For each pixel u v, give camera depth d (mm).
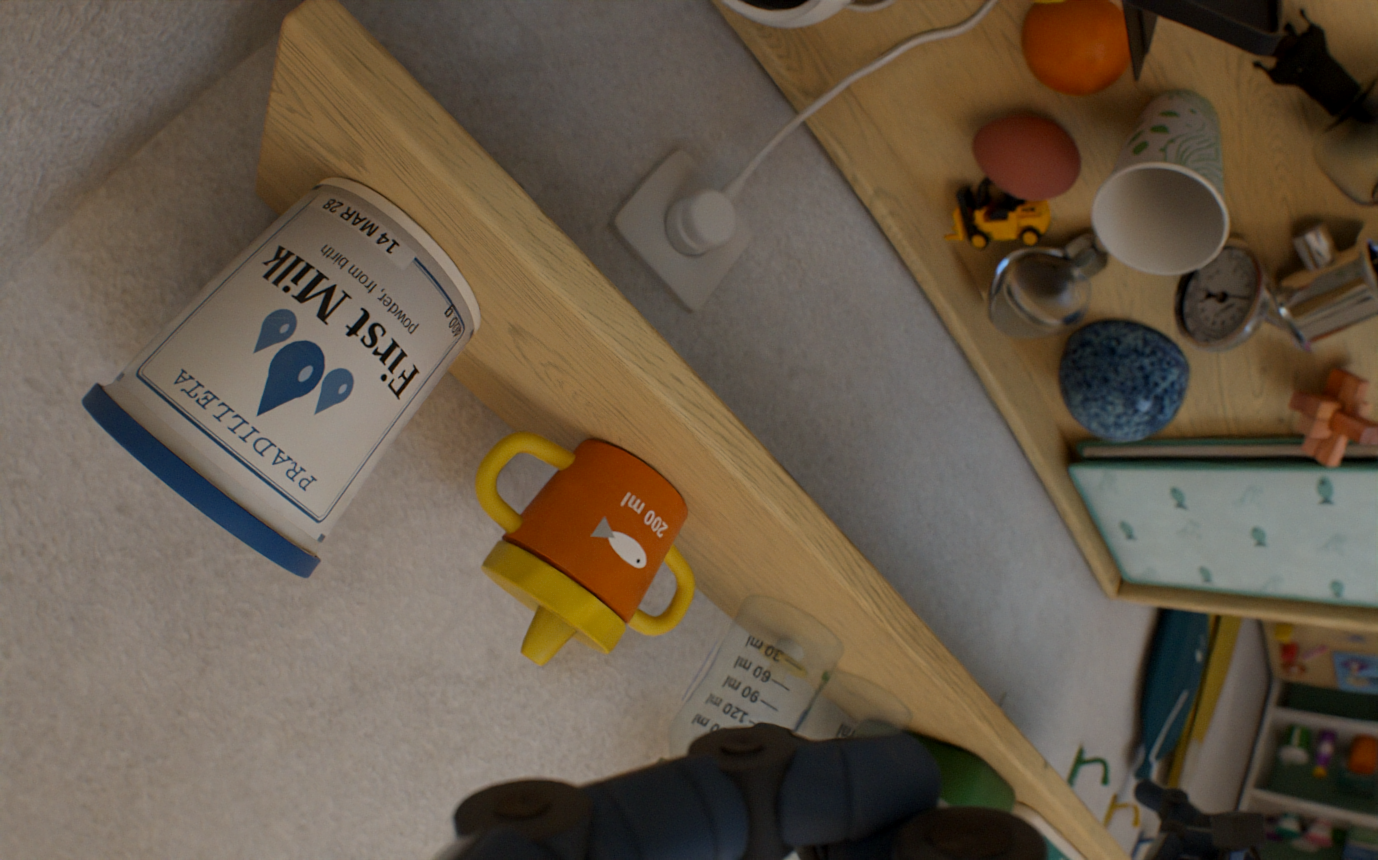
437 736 379
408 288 247
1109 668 869
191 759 305
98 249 282
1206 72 360
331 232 236
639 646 454
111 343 288
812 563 315
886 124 538
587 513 310
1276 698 1469
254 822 321
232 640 320
